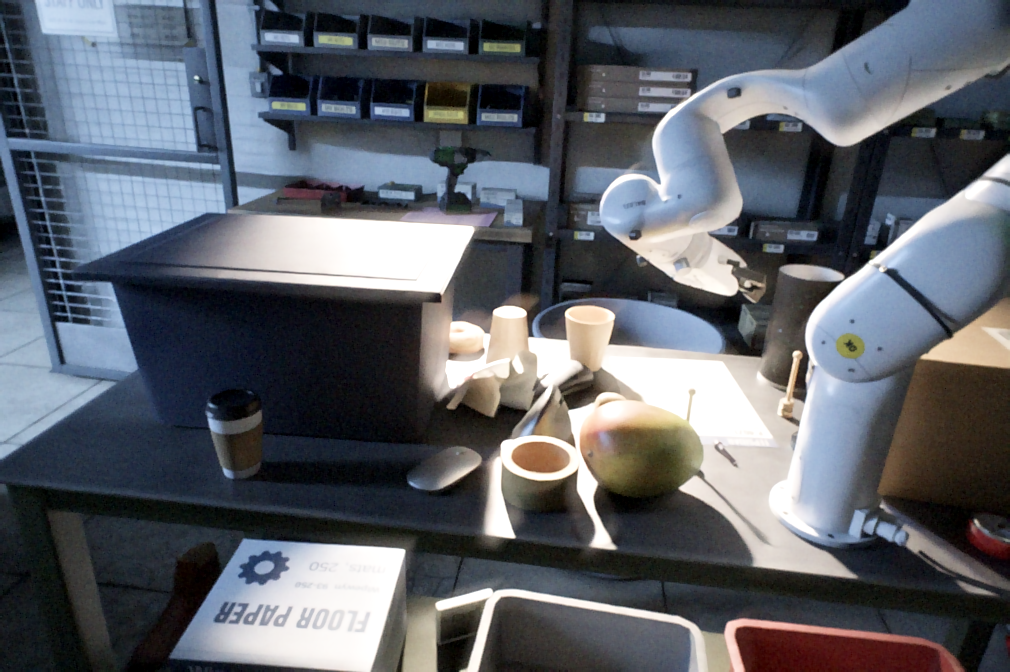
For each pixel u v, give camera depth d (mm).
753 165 2480
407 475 859
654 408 837
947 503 866
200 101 2419
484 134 2559
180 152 2505
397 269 890
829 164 2433
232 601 1243
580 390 1118
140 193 2826
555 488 806
